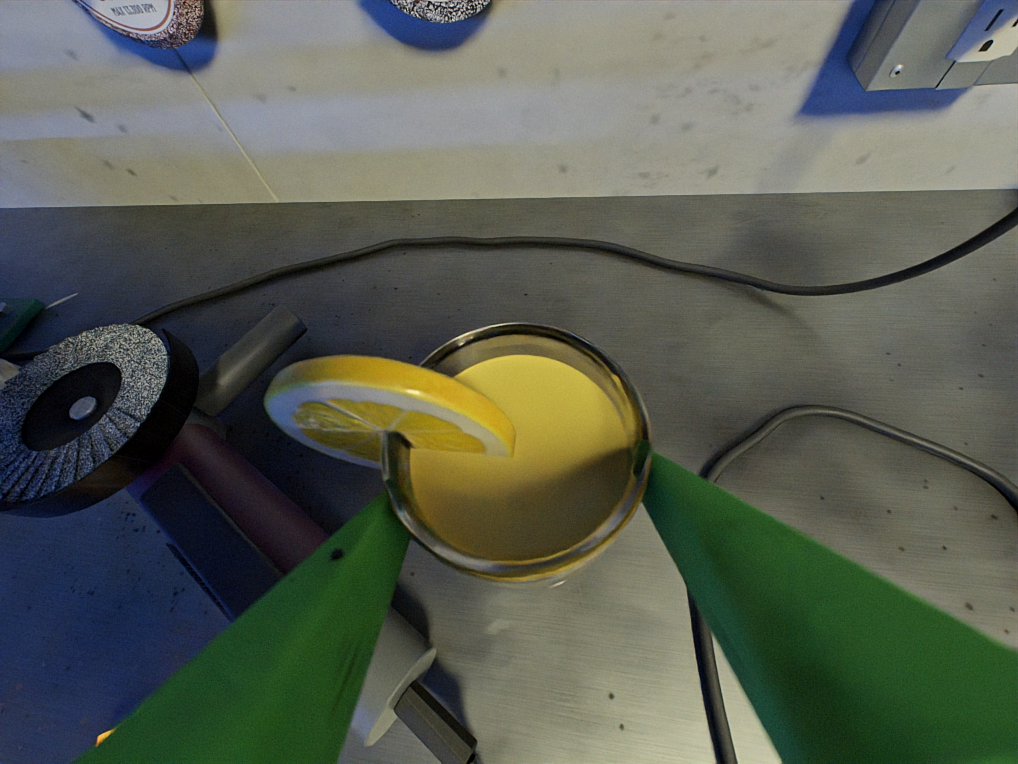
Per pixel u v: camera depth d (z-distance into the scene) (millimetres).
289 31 317
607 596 233
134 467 225
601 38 297
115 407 233
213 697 55
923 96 304
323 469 293
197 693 56
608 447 120
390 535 104
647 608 228
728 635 69
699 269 340
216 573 191
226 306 389
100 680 240
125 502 296
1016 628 206
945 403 267
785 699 53
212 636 246
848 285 285
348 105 361
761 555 65
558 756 201
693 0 273
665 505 94
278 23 313
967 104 305
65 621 260
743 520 74
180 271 423
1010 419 258
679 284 342
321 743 64
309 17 307
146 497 219
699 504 82
